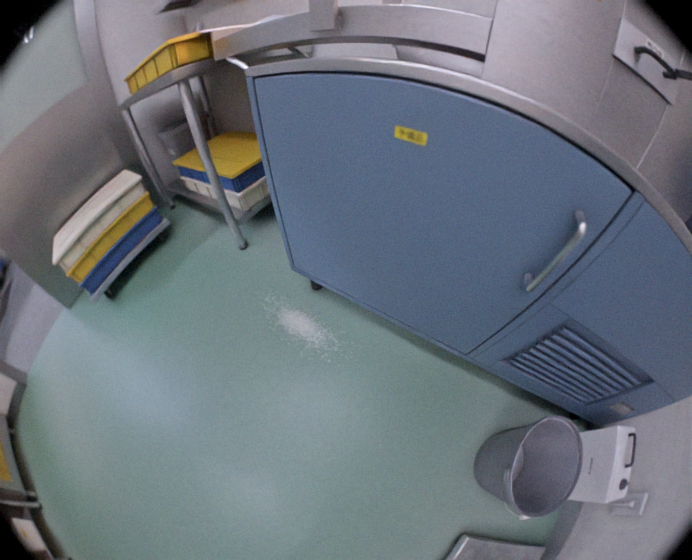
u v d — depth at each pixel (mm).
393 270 503
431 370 722
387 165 318
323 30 239
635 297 187
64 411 458
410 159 291
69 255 514
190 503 428
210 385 667
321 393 679
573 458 338
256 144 876
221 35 299
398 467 554
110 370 635
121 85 503
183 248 1008
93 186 690
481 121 197
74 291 782
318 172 397
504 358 533
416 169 299
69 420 446
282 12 455
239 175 766
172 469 484
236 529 406
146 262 961
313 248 607
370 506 486
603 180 145
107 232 673
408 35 209
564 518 320
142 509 356
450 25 166
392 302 602
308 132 333
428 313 552
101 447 443
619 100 94
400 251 448
